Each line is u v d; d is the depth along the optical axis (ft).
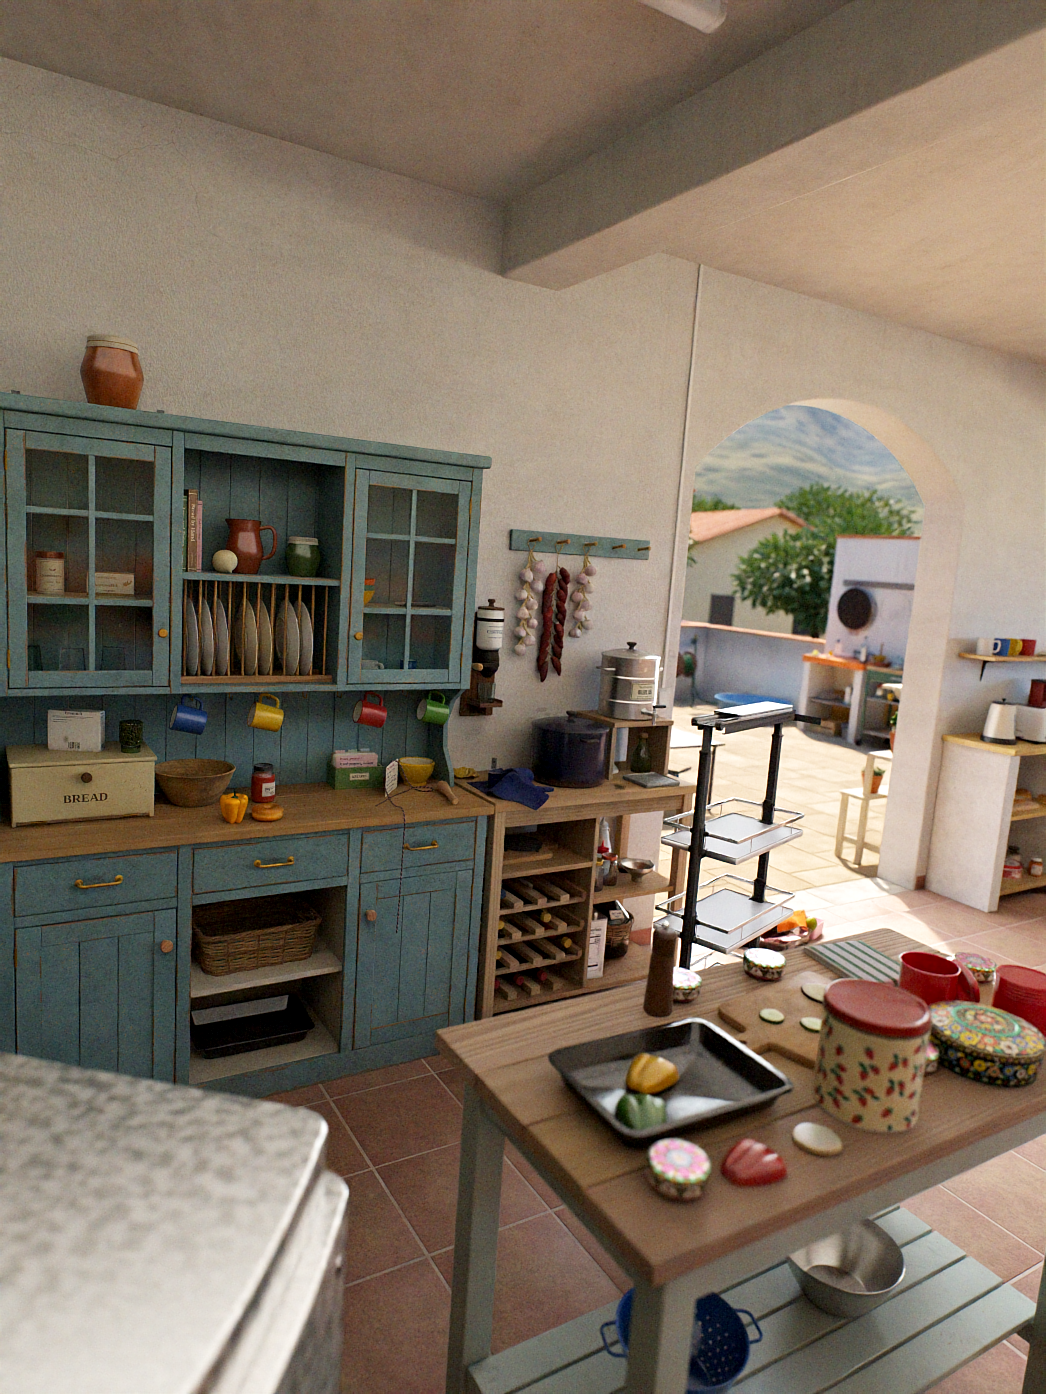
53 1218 3.220
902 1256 6.163
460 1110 9.321
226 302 9.323
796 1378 5.581
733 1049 5.155
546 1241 7.604
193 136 8.928
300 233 9.583
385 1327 6.656
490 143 9.107
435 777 11.099
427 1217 7.787
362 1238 7.500
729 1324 5.564
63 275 8.561
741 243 11.389
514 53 7.459
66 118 8.376
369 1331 6.613
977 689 17.034
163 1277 2.997
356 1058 9.790
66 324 8.637
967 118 6.462
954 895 16.617
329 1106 9.241
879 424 15.158
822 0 6.510
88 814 8.547
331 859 9.266
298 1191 3.441
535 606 11.560
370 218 9.929
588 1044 5.051
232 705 9.936
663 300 12.051
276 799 9.771
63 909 8.035
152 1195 3.365
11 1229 3.157
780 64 7.076
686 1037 5.360
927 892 16.947
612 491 12.124
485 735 11.726
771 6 6.618
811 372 13.608
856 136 6.831
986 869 16.083
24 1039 8.043
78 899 8.086
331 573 9.732
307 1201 3.533
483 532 11.244
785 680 36.671
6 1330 2.760
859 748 31.231
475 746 11.676
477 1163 5.338
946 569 16.314
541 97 8.137
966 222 10.269
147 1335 2.775
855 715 32.030
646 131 8.468
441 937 10.109
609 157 8.956
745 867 17.685
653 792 11.380
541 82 7.882
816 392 13.725
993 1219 8.235
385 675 9.871
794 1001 5.924
